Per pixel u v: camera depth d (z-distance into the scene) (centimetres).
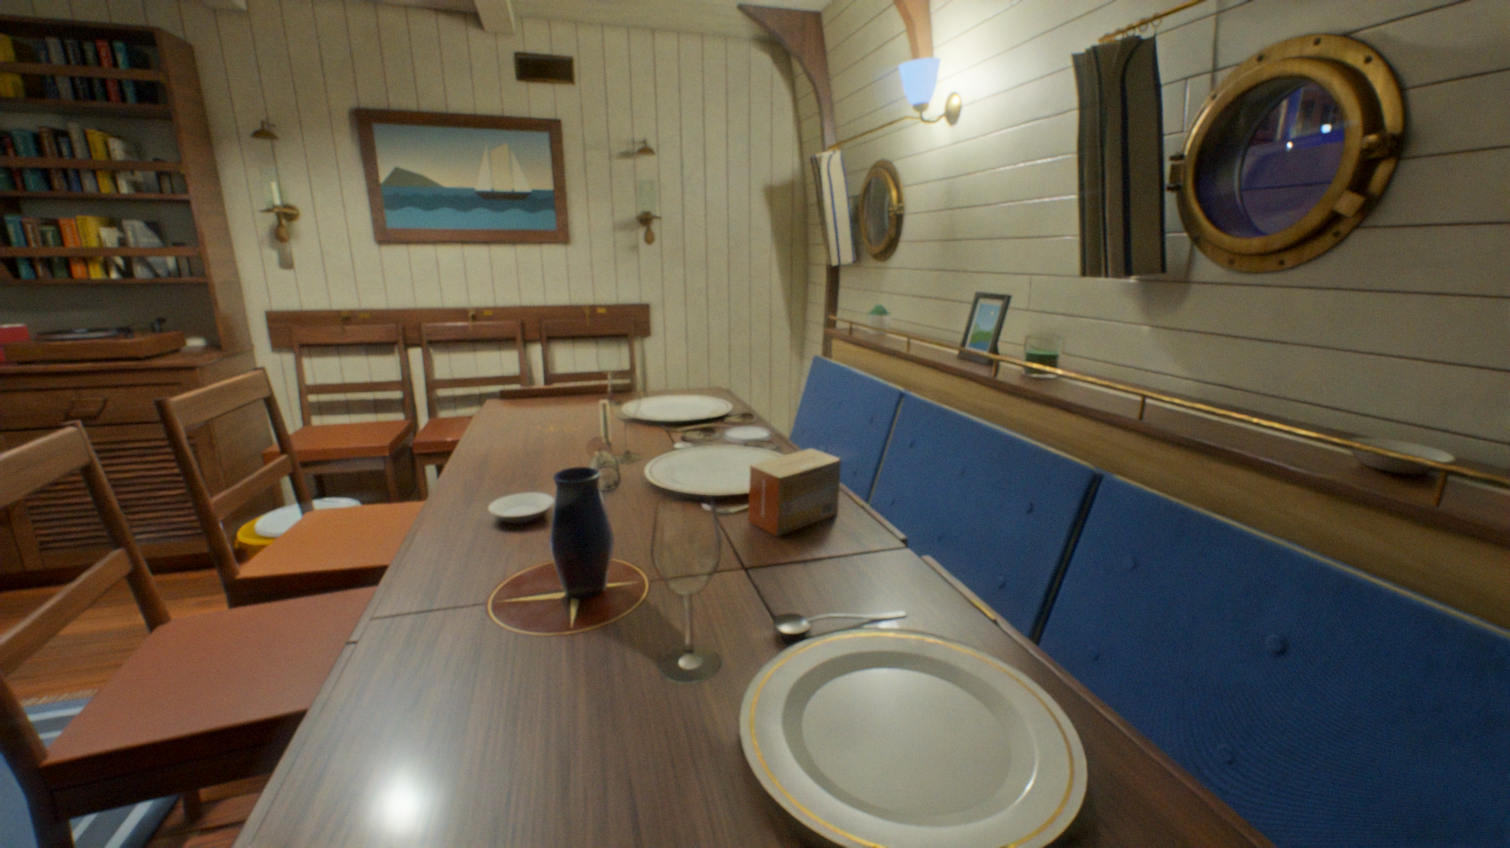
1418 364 95.6
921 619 83.9
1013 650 77.5
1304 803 75.7
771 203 321.8
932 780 57.6
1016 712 64.9
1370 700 72.0
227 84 251.7
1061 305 164.3
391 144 269.9
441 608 86.2
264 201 264.2
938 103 204.0
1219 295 124.2
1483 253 87.8
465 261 290.1
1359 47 97.7
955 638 79.8
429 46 266.8
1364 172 99.1
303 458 246.7
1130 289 143.7
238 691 110.4
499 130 279.5
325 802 55.7
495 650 77.0
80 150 231.0
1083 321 157.5
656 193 305.5
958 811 54.4
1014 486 130.0
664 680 71.7
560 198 292.2
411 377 295.7
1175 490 106.6
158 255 242.0
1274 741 79.7
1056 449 129.4
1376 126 97.0
